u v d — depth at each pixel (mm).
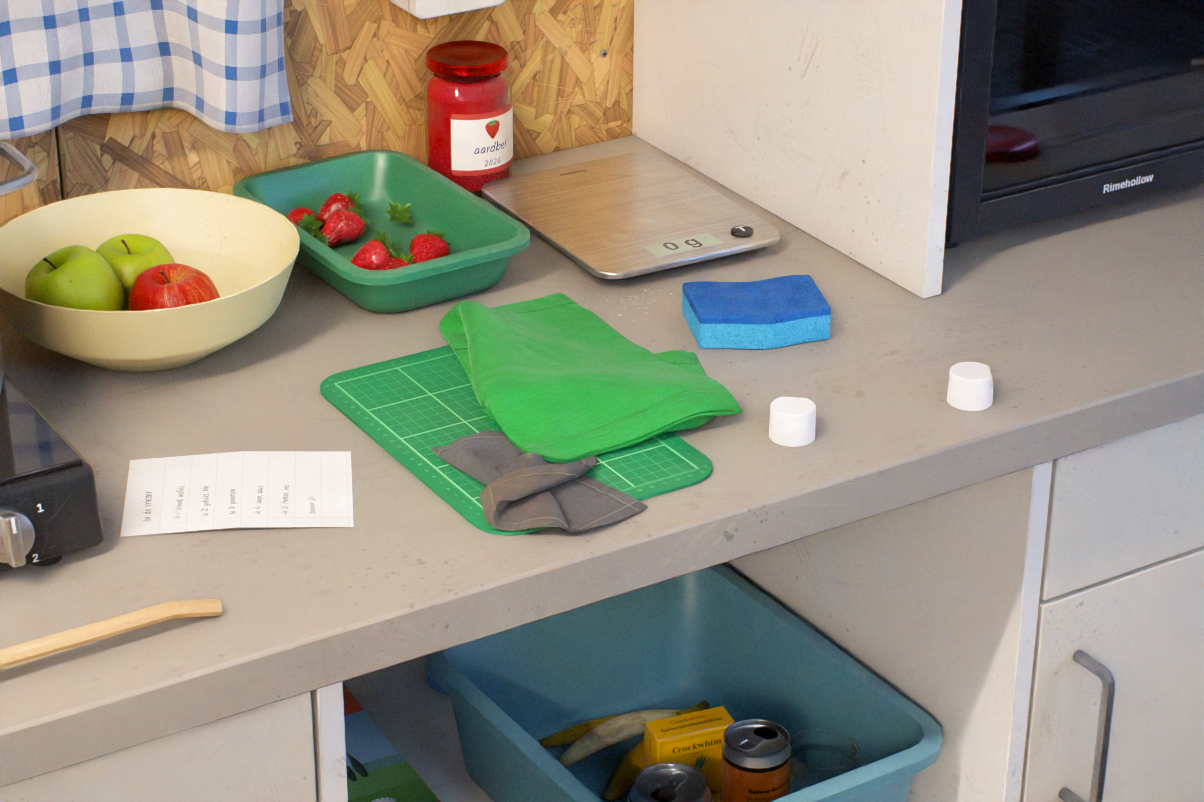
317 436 1775
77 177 2035
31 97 1903
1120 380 1863
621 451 1752
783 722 2193
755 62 2109
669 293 1995
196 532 1654
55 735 1469
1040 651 1969
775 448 1764
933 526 2011
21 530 1572
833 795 1956
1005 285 2013
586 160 2247
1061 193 2074
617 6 2246
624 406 1770
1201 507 2005
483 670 2175
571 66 2244
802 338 1911
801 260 2054
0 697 1480
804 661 2157
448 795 2153
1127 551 1978
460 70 2109
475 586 1596
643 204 2110
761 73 2105
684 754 2068
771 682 2201
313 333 1925
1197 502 2000
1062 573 1947
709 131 2193
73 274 1833
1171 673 2067
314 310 1962
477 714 2057
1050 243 2089
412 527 1662
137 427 1785
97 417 1798
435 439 1766
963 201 2020
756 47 2103
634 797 1962
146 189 1978
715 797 2099
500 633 2174
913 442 1773
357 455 1750
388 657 1577
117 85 1964
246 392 1835
